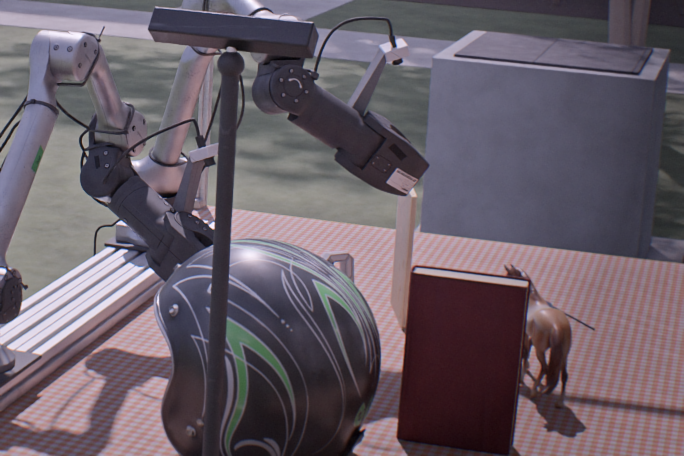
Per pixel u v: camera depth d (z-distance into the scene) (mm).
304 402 1816
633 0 8113
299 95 2257
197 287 1876
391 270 2743
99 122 2375
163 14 1630
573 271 2764
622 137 5113
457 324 1953
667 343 2387
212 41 1609
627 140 5108
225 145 1621
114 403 2096
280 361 1810
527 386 2199
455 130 5320
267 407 1817
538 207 5250
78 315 2329
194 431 1871
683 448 1977
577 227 5209
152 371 2220
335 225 3024
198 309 1858
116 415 2055
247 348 1817
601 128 5135
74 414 2052
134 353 2290
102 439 1974
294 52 1580
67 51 2190
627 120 5099
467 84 5284
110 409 2074
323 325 1827
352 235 2958
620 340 2400
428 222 5399
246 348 1817
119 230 2698
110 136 2375
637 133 5092
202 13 1616
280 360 1810
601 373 2254
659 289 2666
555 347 2079
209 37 1603
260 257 1882
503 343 1936
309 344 1815
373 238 2942
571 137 5177
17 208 2115
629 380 2226
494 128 5270
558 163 5205
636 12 8109
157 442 1972
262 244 1913
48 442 1957
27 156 2139
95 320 2328
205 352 1839
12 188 2118
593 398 2155
